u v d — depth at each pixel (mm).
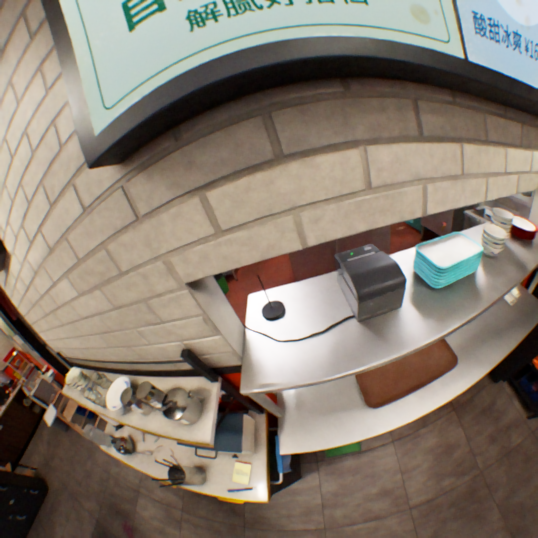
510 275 283
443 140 181
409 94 149
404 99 154
